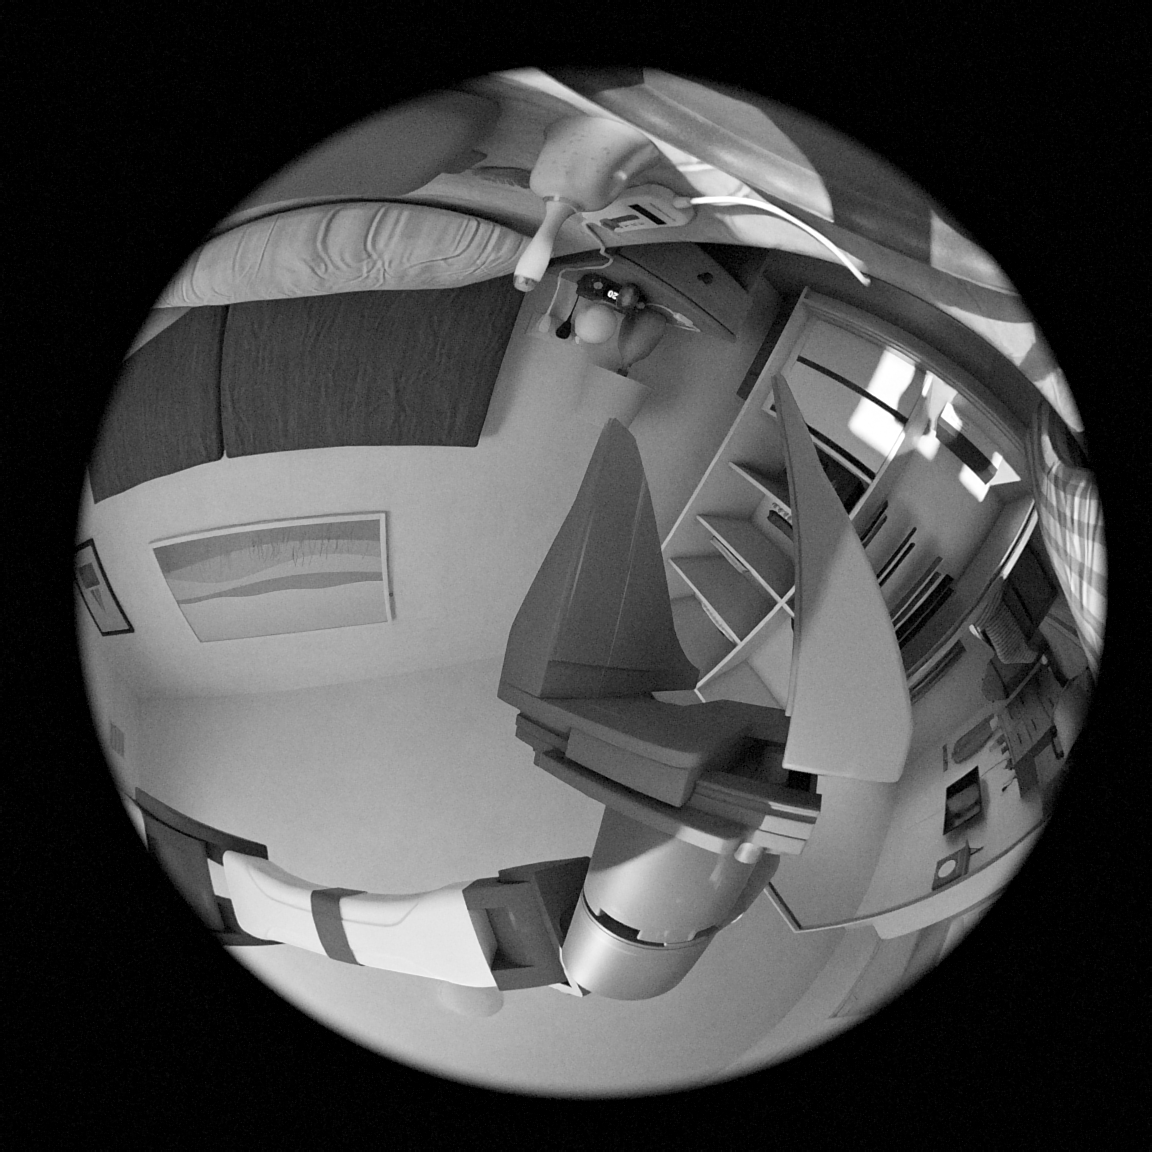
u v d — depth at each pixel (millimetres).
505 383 847
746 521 1753
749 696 1632
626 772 55
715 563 1803
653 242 230
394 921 71
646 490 98
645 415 1192
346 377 526
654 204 118
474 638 1715
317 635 1092
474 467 1014
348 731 1221
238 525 590
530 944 81
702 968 734
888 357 593
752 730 83
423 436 776
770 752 70
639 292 513
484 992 448
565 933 85
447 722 1524
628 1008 501
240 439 422
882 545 1140
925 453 852
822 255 102
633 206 130
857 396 755
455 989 415
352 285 225
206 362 200
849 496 964
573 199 95
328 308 366
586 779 59
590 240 268
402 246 177
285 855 567
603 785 57
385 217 128
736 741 69
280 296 166
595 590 84
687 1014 435
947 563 840
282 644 991
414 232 167
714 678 1634
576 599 79
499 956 82
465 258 234
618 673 97
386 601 1182
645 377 1052
